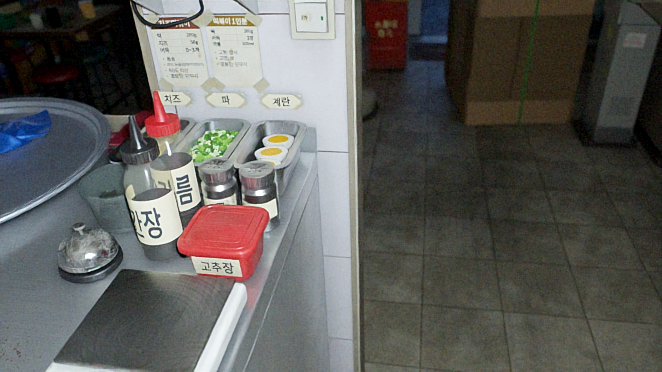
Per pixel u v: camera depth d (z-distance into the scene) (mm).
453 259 2229
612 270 2129
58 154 997
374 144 3152
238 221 686
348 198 1022
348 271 1122
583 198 2578
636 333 1846
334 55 873
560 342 1828
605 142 3001
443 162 2935
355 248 1077
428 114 3486
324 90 909
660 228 2349
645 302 1970
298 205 842
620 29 2672
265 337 691
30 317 638
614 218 2428
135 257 730
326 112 931
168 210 684
